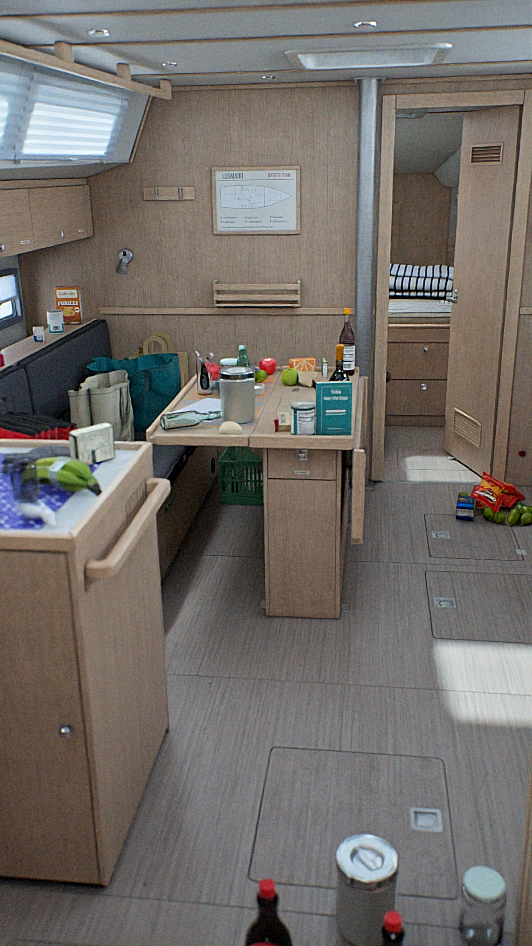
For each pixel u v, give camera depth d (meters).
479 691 2.735
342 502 3.217
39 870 1.997
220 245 4.252
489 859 2.079
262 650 2.989
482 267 4.363
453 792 2.299
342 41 2.715
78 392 3.364
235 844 2.137
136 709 2.191
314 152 4.048
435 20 2.369
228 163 4.115
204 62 3.169
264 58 3.087
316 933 1.888
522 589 3.385
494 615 3.193
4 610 1.764
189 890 2.005
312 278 4.249
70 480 1.926
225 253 4.262
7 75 2.658
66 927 1.917
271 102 3.998
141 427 3.943
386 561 3.646
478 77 3.843
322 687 2.770
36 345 3.841
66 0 1.998
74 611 1.743
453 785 2.325
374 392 4.393
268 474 3.019
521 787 2.314
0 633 1.785
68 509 1.873
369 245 4.054
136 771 2.209
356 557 3.688
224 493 4.286
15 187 3.401
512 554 3.690
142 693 2.246
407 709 2.650
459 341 4.699
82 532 1.730
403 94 3.905
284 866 2.067
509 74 3.824
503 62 3.339
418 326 5.313
